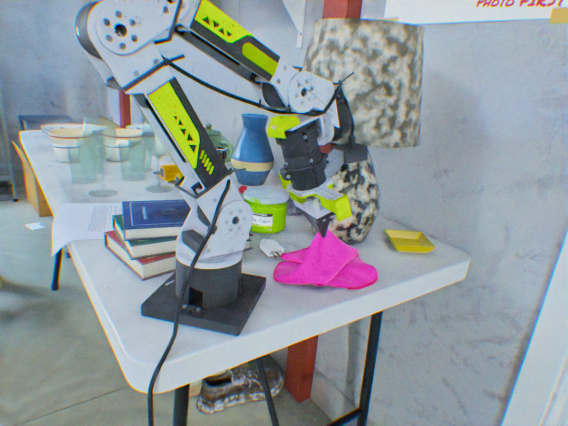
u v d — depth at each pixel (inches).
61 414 50.29
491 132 31.27
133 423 49.94
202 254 21.09
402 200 39.07
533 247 29.82
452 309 36.08
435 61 34.35
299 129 22.98
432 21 33.96
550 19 26.92
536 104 28.43
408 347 40.77
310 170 23.90
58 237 31.42
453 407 37.28
